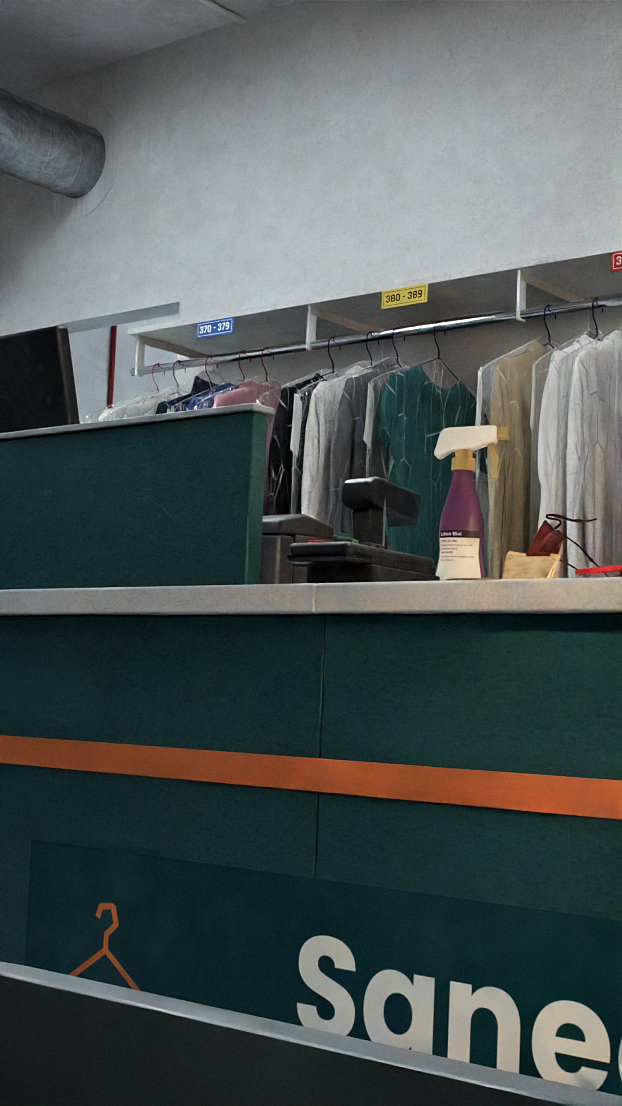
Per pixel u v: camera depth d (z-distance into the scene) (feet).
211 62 16.782
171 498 5.919
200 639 5.733
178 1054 1.525
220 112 16.620
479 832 4.877
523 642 4.840
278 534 7.009
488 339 14.111
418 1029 4.945
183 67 17.059
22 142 16.853
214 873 5.568
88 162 17.568
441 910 4.931
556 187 13.796
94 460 6.220
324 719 5.320
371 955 5.090
